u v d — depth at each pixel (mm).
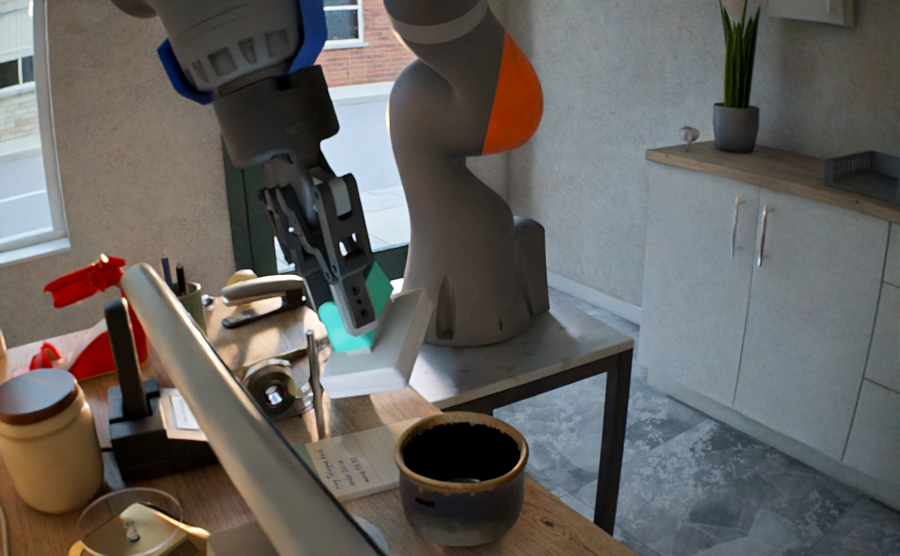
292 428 801
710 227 1932
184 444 704
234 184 2635
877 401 1547
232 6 382
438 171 1087
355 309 451
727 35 1981
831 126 1922
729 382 1979
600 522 1241
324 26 426
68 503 620
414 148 1074
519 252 1176
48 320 2367
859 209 1492
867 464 1591
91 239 2391
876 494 1630
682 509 1729
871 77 1750
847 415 1636
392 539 619
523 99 1014
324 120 433
